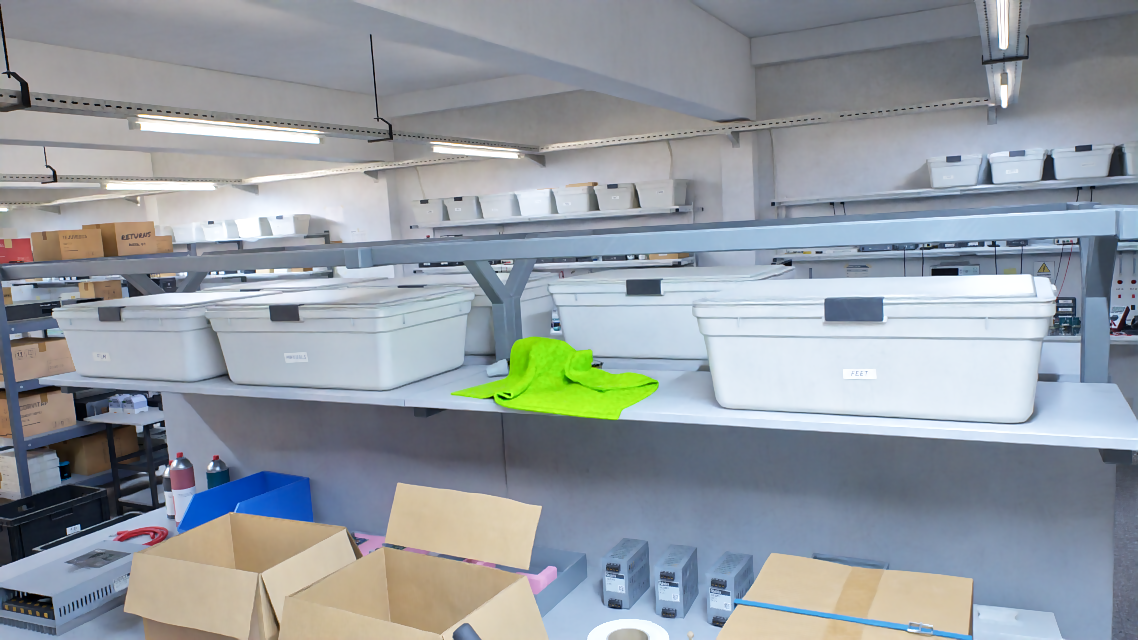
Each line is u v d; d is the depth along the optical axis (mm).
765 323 1421
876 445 1719
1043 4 5406
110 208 10176
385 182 8011
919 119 5941
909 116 5968
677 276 2021
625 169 7022
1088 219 1100
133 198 9630
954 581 1319
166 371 2178
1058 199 5620
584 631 1748
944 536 1682
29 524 4973
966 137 5820
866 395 1377
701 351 2016
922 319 1303
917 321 1307
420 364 1961
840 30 5988
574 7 3735
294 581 1706
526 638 1506
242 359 2039
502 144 6496
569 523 2089
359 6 2541
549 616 1824
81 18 4667
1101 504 1547
